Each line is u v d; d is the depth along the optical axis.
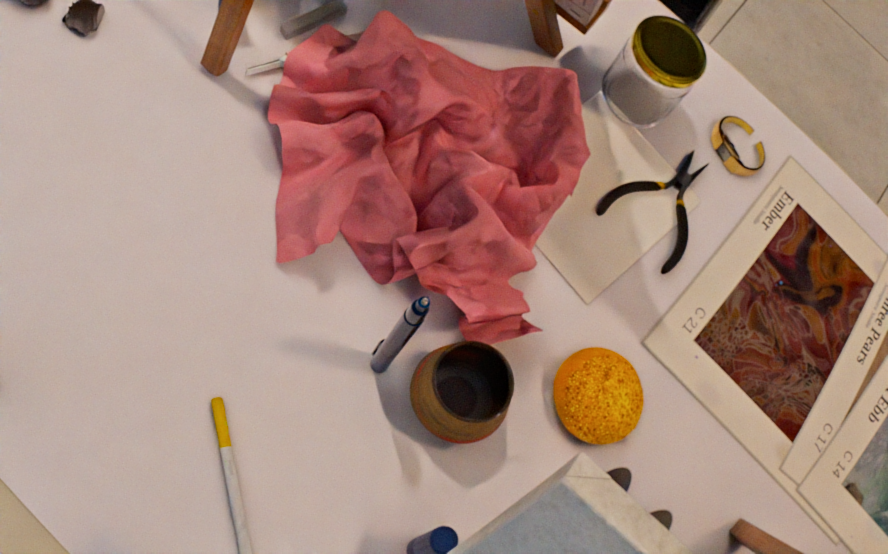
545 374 0.783
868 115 1.755
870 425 0.760
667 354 0.788
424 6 0.919
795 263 0.823
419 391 0.739
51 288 0.805
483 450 0.758
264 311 0.801
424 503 0.741
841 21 1.845
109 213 0.832
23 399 0.768
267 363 0.783
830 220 0.841
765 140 0.874
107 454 0.753
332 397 0.774
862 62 1.806
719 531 0.729
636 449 0.758
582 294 0.809
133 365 0.781
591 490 0.399
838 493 0.737
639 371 0.784
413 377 0.755
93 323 0.794
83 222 0.829
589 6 0.808
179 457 0.753
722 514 0.735
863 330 0.797
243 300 0.804
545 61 0.901
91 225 0.828
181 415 0.766
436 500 0.742
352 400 0.773
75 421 0.763
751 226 0.836
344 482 0.747
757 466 0.750
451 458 0.755
